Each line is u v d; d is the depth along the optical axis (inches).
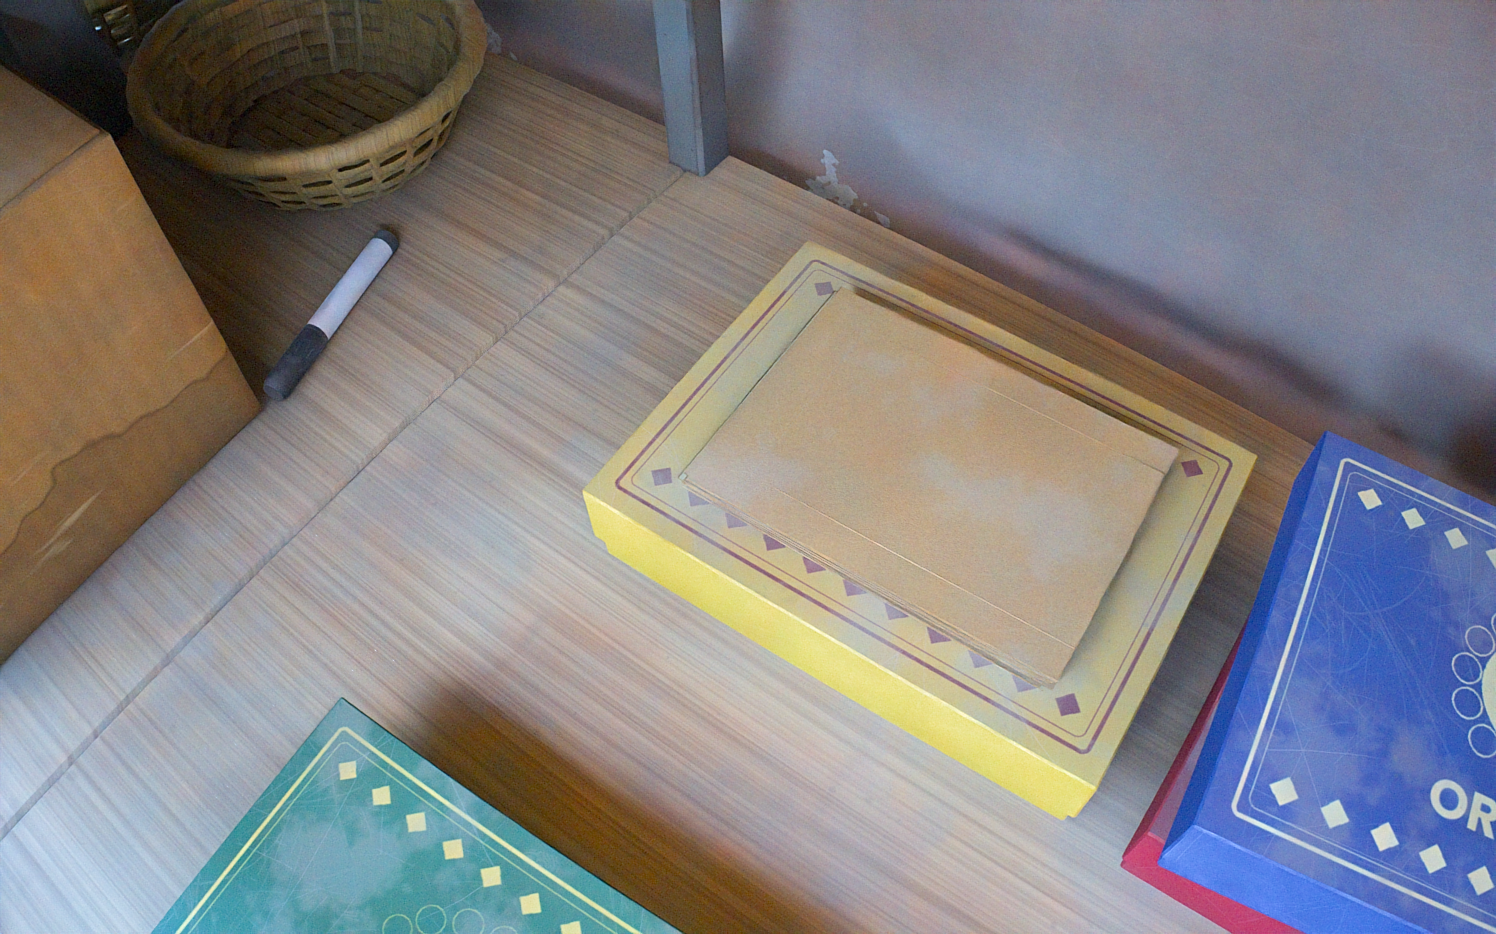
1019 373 21.76
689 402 22.01
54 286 18.55
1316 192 21.66
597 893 16.94
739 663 21.34
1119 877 18.71
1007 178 26.93
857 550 19.55
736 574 19.79
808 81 28.72
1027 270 28.73
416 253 27.96
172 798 19.65
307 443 24.53
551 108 31.25
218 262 28.08
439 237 28.27
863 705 20.71
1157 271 25.98
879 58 26.68
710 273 27.26
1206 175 23.18
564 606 22.10
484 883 17.02
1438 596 16.51
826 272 23.97
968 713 18.18
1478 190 19.15
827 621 19.23
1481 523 17.27
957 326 23.03
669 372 25.49
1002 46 24.18
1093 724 17.99
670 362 25.66
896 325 22.51
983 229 28.69
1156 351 27.81
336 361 25.92
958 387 21.58
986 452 20.69
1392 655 15.96
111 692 20.92
